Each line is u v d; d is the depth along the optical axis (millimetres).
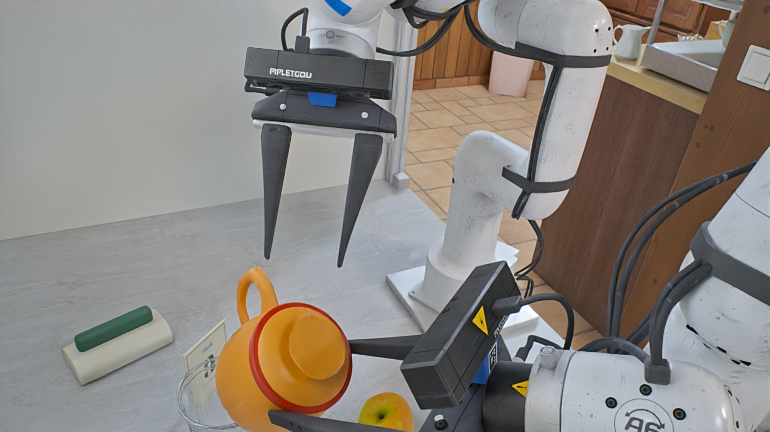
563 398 316
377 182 1262
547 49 617
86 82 915
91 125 951
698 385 291
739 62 1311
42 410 696
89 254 966
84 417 692
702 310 297
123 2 881
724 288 288
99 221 1041
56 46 872
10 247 967
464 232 818
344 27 522
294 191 1194
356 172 512
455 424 340
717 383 295
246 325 453
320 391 428
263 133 522
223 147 1074
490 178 736
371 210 1157
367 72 469
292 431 405
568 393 316
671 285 291
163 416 701
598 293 2011
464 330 329
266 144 519
